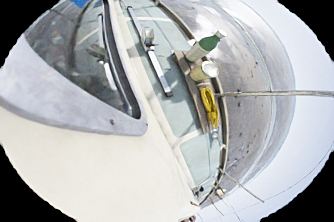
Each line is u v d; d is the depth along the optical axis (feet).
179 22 1.130
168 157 0.731
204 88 1.216
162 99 1.212
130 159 0.208
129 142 0.263
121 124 0.237
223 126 1.714
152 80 1.141
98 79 0.262
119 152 0.184
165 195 0.202
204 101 1.234
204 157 1.657
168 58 1.191
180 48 1.252
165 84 1.153
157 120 1.204
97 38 0.263
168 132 1.282
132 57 1.007
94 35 0.231
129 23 0.866
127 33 0.907
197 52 0.858
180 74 1.282
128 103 0.505
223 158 1.917
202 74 0.973
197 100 1.295
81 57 0.172
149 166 0.284
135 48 1.000
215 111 1.245
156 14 0.986
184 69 1.167
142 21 0.934
